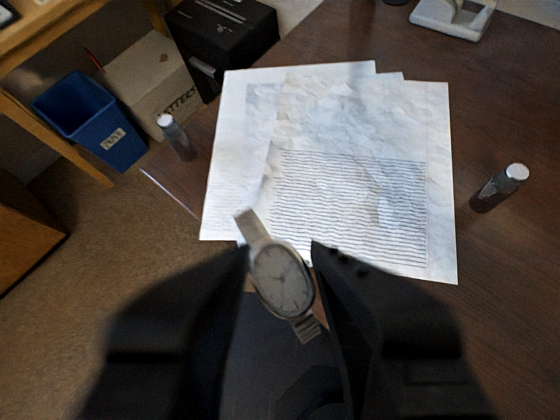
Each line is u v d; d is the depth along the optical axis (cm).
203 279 9.3
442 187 48.6
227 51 101.5
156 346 6.7
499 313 40.4
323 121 56.5
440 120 54.0
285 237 47.9
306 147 54.5
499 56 58.7
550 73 55.7
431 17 61.7
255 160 54.6
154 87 131.3
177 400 6.3
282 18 112.1
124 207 138.3
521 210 45.8
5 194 111.6
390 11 67.5
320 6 70.8
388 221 47.0
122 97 130.9
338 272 9.8
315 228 47.9
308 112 57.8
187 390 7.0
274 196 51.0
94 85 126.5
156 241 129.4
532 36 59.9
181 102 147.6
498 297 41.2
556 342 38.3
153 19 145.4
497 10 64.0
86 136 119.6
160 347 6.7
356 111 56.7
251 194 51.8
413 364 6.7
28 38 89.7
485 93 55.4
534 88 54.7
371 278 9.1
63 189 146.3
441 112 54.7
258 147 55.8
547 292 40.8
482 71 57.6
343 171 51.6
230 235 49.2
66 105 134.3
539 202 46.0
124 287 122.5
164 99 138.9
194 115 157.0
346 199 49.3
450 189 48.3
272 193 51.3
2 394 110.5
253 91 61.5
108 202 140.4
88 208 140.2
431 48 61.5
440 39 62.3
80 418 5.8
